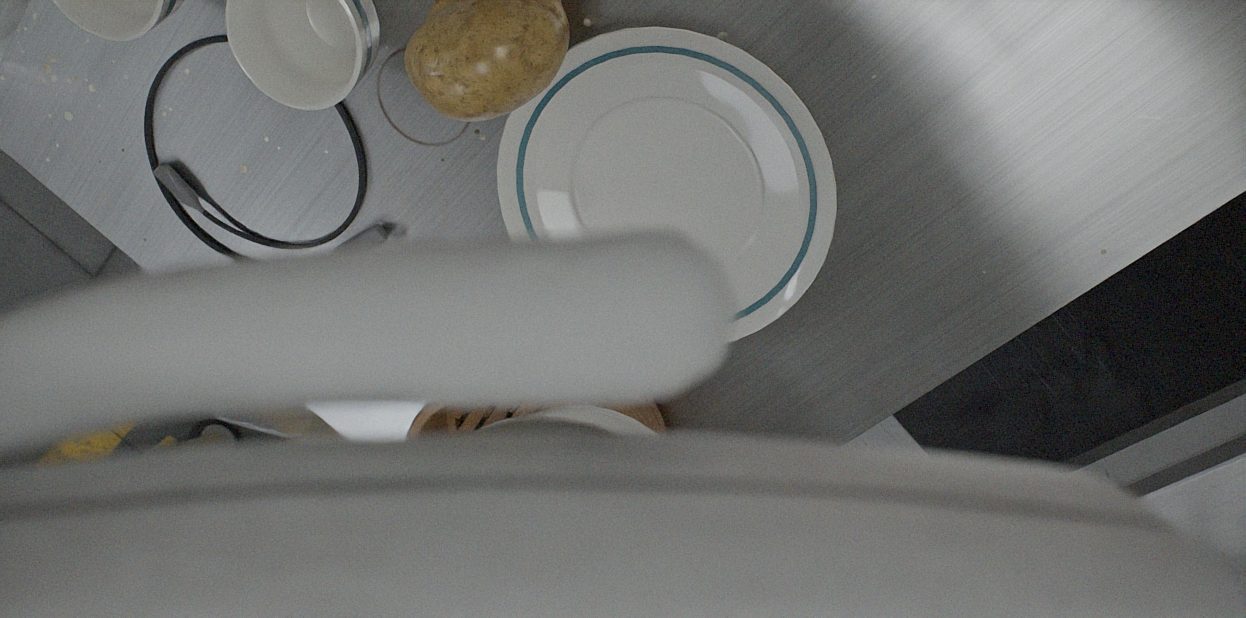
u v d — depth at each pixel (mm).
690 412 615
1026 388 1090
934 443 1153
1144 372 1049
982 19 464
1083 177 489
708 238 549
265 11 519
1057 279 518
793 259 534
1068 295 521
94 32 518
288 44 532
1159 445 551
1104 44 457
